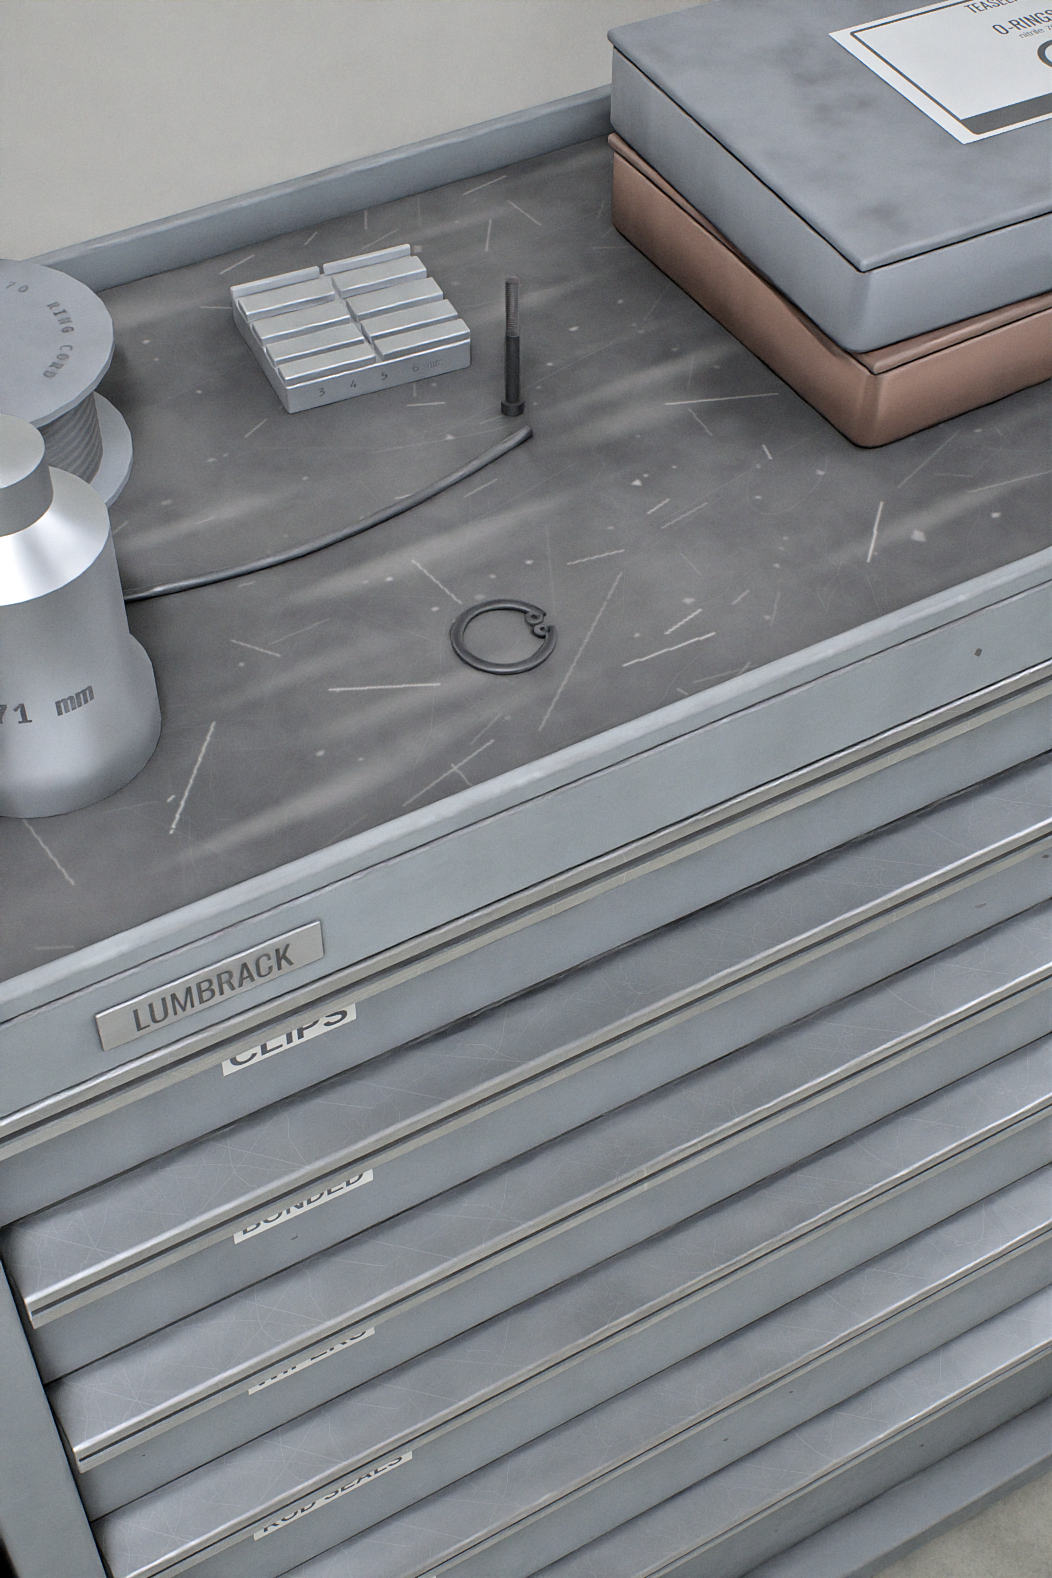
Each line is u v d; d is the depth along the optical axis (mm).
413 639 697
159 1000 626
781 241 742
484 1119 823
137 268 829
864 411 748
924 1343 1228
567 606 708
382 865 640
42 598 594
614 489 747
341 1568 1003
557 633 699
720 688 674
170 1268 780
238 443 764
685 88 772
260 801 650
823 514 739
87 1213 722
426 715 675
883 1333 1185
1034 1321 1261
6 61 770
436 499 744
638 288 827
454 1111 756
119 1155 720
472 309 818
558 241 848
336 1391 906
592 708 677
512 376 763
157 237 824
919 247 709
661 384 787
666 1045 857
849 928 816
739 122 757
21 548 592
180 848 638
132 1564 867
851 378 745
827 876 820
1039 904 947
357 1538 1013
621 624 702
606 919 776
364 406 778
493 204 865
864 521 736
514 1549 1119
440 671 688
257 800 651
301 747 665
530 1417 1022
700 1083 883
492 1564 1117
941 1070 1001
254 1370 804
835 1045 896
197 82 813
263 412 776
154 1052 650
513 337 751
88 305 734
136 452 761
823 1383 1188
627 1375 1047
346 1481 905
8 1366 713
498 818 653
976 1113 1011
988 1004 918
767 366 792
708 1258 959
